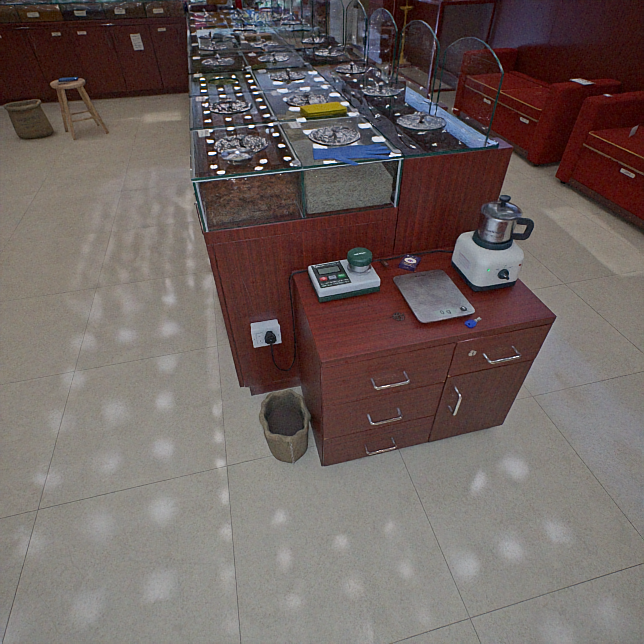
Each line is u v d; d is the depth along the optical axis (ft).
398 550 4.153
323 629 3.685
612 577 3.963
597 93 10.024
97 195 10.158
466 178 4.152
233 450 4.993
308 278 4.254
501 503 4.488
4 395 5.652
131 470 4.820
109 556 4.146
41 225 9.090
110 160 11.808
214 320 6.729
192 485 4.676
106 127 13.954
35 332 6.568
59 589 3.942
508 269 3.892
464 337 3.652
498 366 4.110
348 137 4.166
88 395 5.633
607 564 4.045
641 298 7.014
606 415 5.303
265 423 4.565
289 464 4.850
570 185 10.263
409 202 4.174
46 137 13.272
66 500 4.570
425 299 3.889
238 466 4.839
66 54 15.271
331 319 3.785
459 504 4.485
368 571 4.018
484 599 3.839
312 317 3.808
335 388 3.687
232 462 4.878
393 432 4.455
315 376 3.932
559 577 3.966
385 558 4.100
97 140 13.030
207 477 4.744
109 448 5.035
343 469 4.796
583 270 7.627
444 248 4.640
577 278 7.449
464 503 4.492
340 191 4.003
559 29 11.635
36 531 4.334
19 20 14.410
